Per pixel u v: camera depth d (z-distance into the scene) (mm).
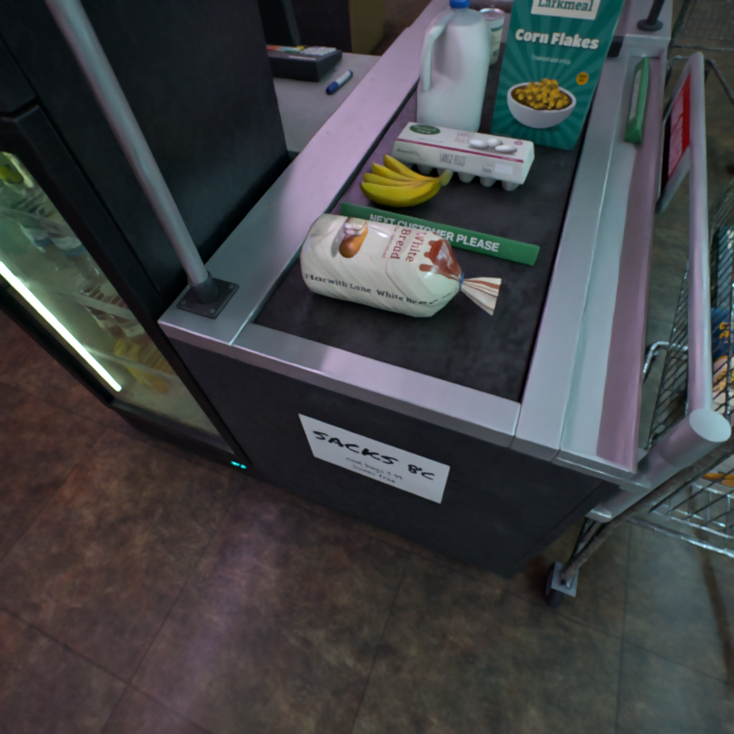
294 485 1299
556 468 633
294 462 1114
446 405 641
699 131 873
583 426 635
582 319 745
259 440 1084
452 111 1004
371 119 1119
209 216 853
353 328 749
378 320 756
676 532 867
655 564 1292
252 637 1252
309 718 1141
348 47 3163
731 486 847
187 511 1470
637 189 932
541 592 1270
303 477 1192
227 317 766
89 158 598
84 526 1463
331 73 1311
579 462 597
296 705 1158
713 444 510
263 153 955
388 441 787
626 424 633
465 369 689
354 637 1236
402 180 914
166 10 643
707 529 839
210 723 1148
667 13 1316
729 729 1078
